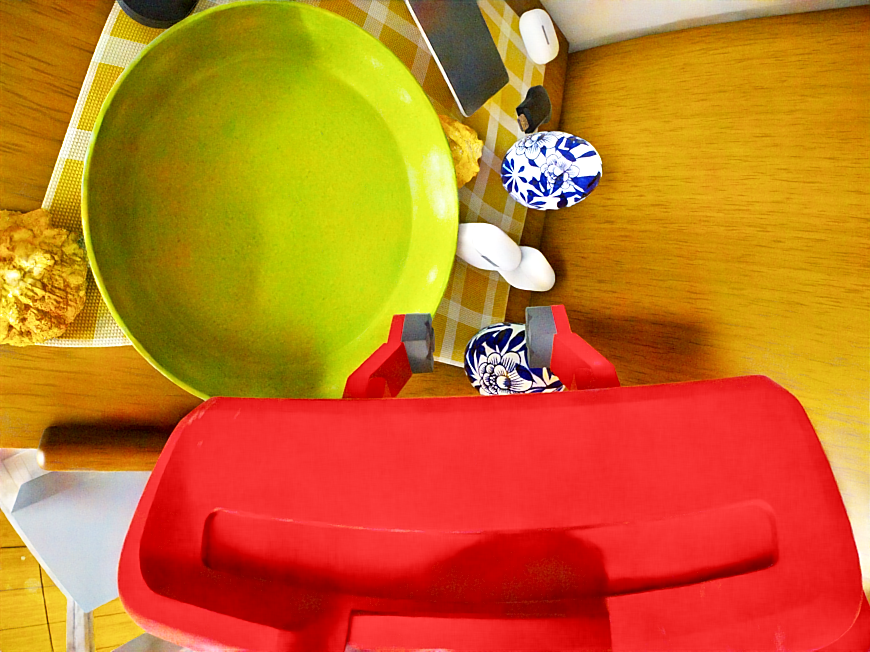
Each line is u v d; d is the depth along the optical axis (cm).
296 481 9.1
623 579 6.6
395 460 9.3
